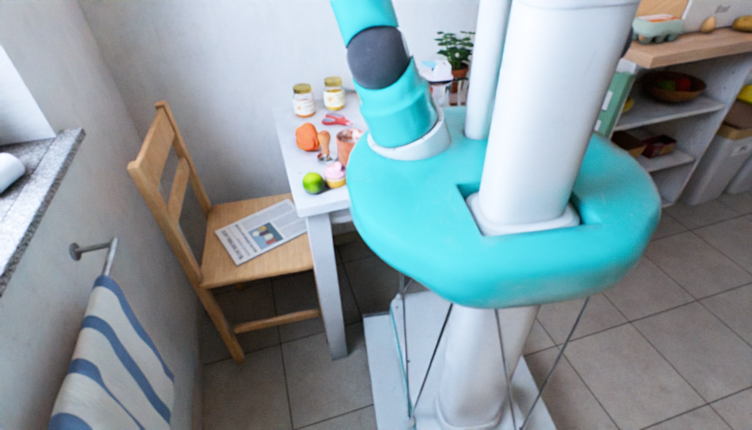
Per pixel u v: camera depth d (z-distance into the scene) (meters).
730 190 2.108
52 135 0.832
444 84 1.337
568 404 1.322
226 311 1.666
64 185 0.827
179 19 1.196
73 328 0.749
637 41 1.411
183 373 1.291
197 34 1.234
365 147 0.776
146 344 0.827
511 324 0.753
